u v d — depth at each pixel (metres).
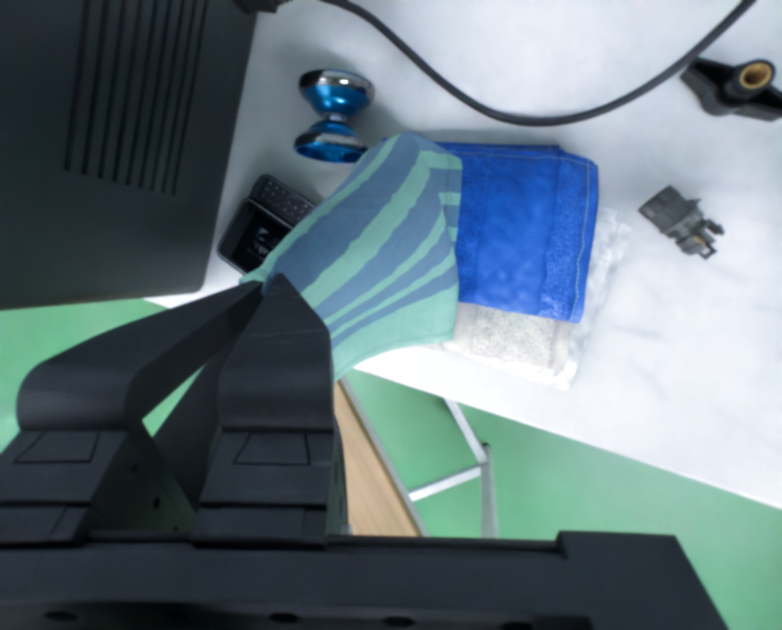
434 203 0.240
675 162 0.279
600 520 1.107
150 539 0.063
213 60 0.304
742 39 0.267
